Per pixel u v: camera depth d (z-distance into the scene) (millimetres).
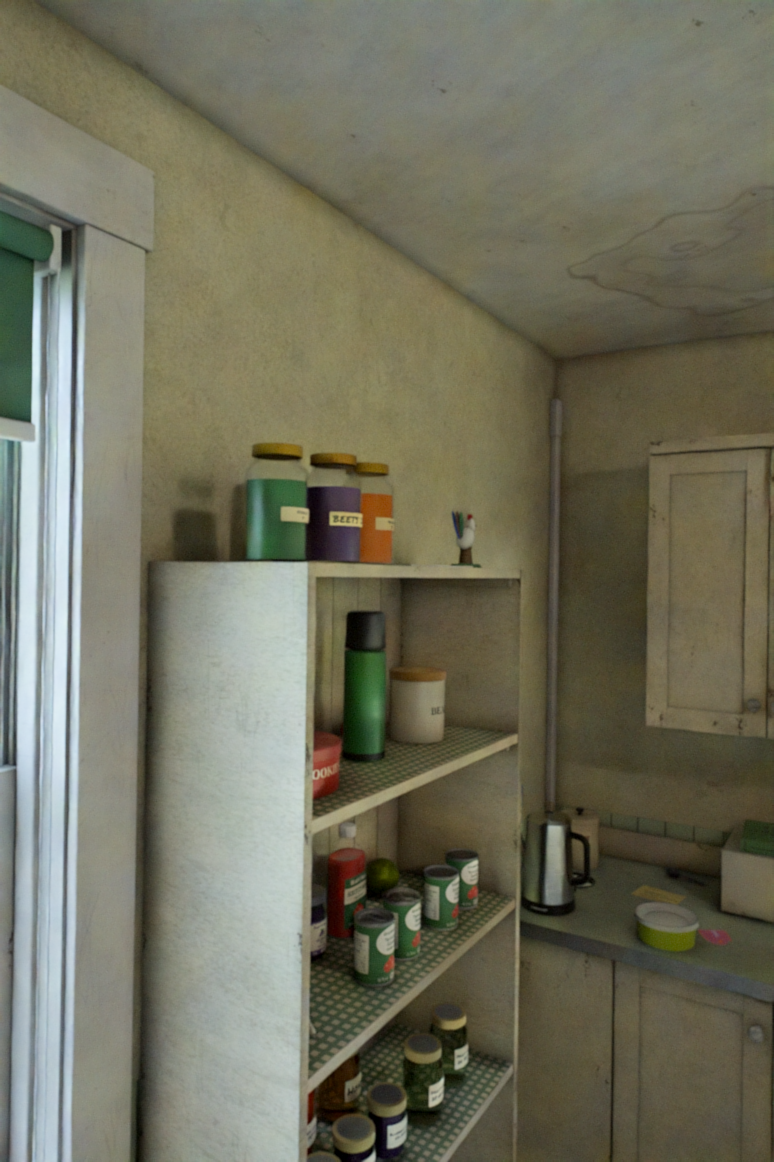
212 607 1149
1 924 1120
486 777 1734
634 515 2594
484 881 1734
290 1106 1069
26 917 1117
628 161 1425
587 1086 2045
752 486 2119
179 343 1269
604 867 2505
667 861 2514
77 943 1097
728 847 2201
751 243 1766
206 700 1154
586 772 2668
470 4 1040
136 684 1178
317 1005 1266
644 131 1329
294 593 1074
